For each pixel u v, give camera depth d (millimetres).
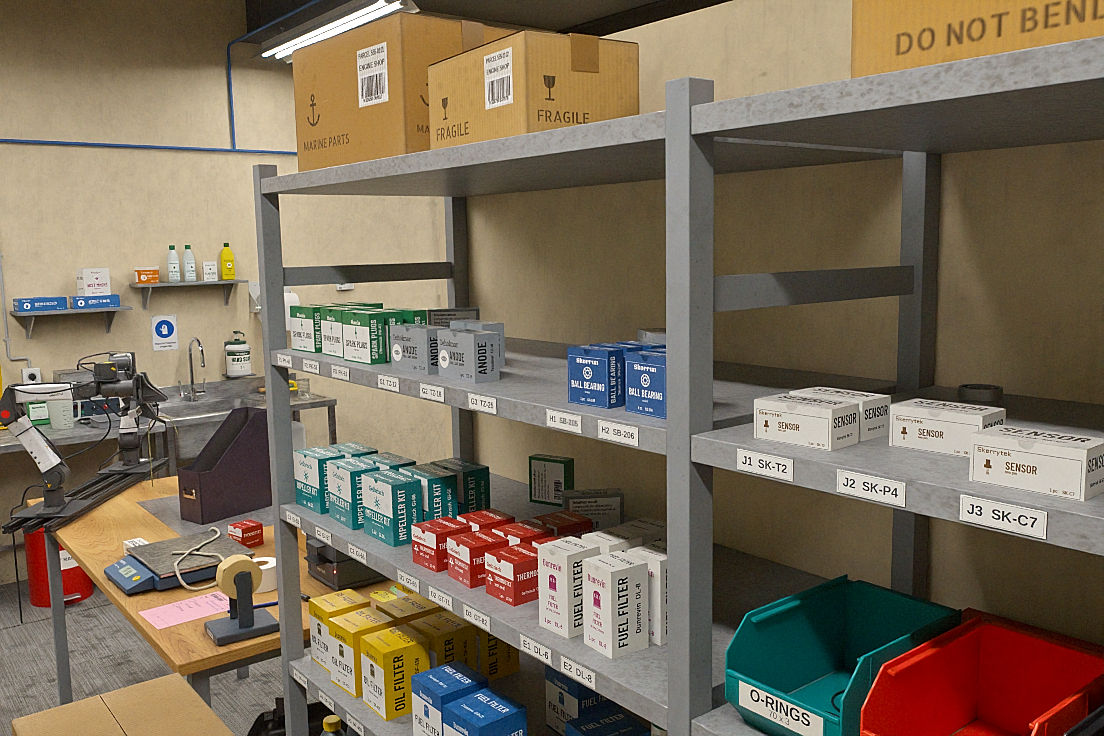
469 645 1887
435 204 6651
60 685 3548
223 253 5657
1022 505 748
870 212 1386
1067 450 749
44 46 5072
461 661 1877
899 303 1317
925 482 813
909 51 875
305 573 2648
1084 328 1168
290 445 2002
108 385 3214
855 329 1425
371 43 1647
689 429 1027
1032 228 1206
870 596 1142
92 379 5109
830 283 1179
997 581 1287
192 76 5558
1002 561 1279
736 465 980
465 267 2232
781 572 1533
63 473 3207
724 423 1116
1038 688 990
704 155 1003
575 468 1992
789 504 1555
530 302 2061
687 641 1059
